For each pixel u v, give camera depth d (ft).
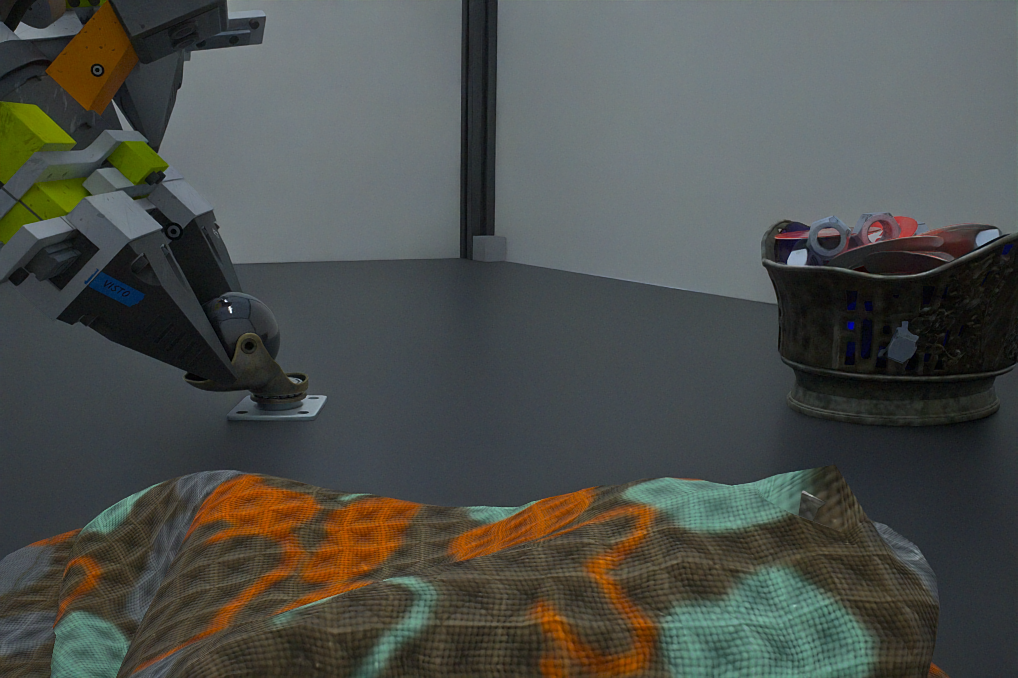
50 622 0.592
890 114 2.179
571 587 0.343
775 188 2.551
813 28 2.376
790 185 2.498
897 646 0.321
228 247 3.691
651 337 1.932
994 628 0.625
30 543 0.750
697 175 2.853
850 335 1.174
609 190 3.303
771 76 2.529
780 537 0.357
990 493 0.922
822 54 2.356
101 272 0.929
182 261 1.252
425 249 4.146
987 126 1.950
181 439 1.080
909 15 2.105
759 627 0.326
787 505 0.376
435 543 0.473
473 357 1.661
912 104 2.120
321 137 3.810
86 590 0.563
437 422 1.184
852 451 1.075
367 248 4.001
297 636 0.316
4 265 0.815
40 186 0.909
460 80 4.089
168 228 1.235
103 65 1.081
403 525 0.494
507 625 0.326
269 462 0.995
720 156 2.749
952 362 1.163
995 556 0.755
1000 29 1.902
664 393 1.381
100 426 1.131
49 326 1.951
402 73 3.943
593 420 1.208
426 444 1.079
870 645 0.321
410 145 4.021
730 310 2.423
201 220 1.274
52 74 1.068
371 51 3.855
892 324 1.149
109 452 1.019
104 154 1.047
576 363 1.618
